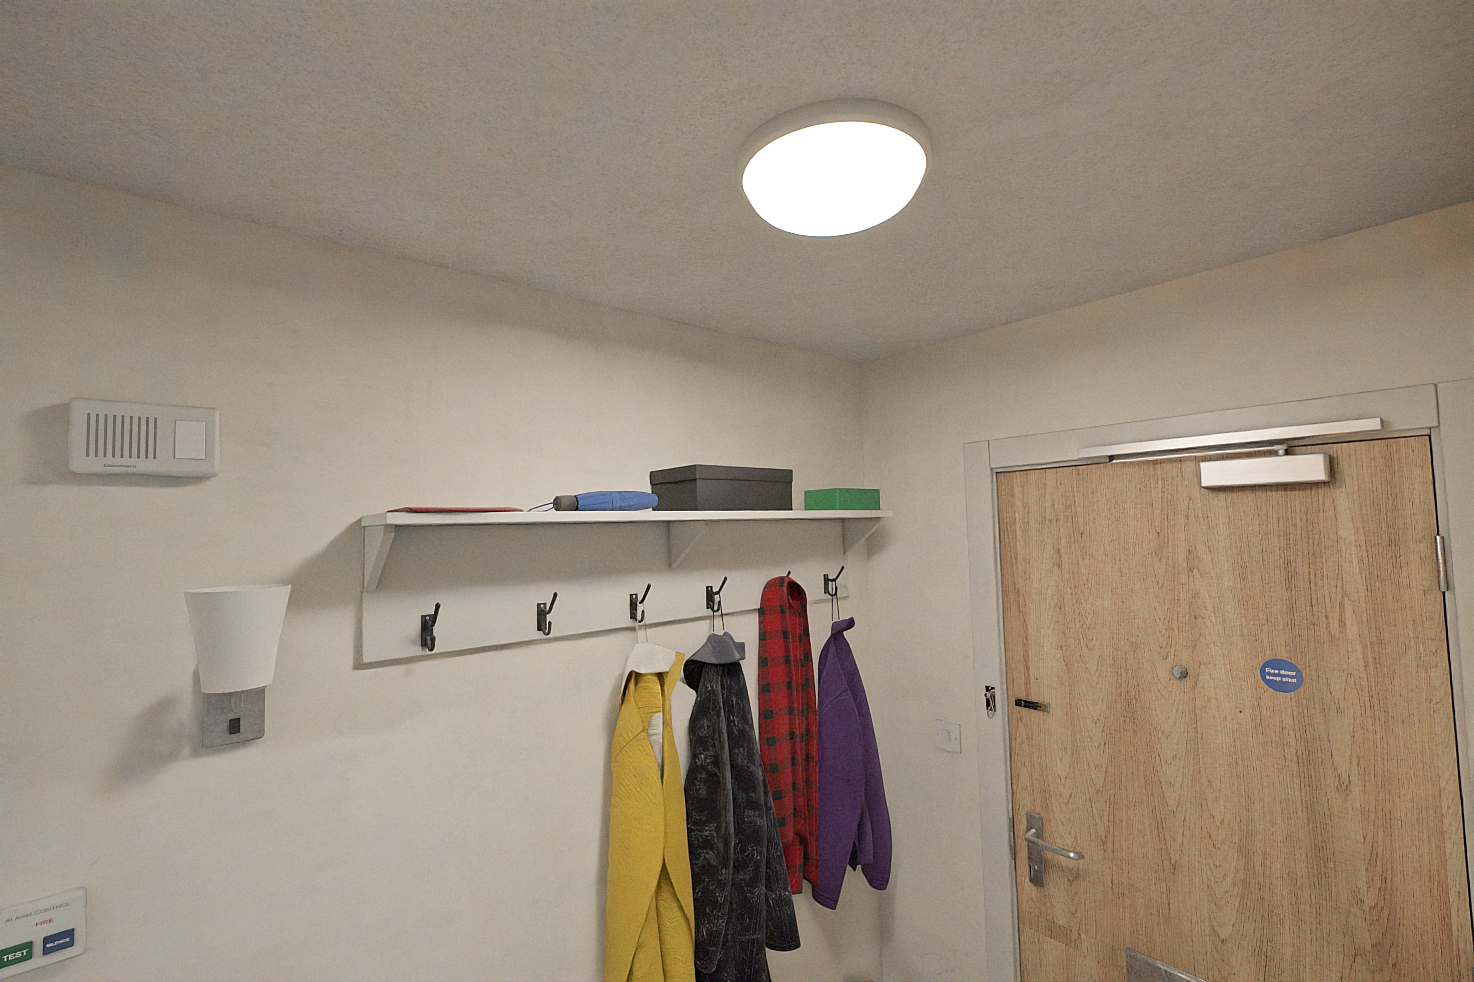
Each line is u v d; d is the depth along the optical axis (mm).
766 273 1388
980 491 1831
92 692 947
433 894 1230
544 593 1392
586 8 673
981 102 841
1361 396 1237
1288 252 1335
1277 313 1347
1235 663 1394
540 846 1371
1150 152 966
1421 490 1187
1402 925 1197
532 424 1415
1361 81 819
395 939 1184
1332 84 824
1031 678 1731
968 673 1867
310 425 1145
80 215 969
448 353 1307
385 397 1226
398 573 1207
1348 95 846
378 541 1086
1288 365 1332
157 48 711
